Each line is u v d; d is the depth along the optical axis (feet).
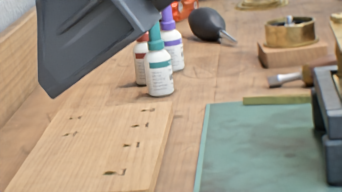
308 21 3.657
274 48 3.589
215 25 4.129
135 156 2.599
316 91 2.657
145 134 2.787
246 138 2.766
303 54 3.543
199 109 3.155
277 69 3.544
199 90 3.397
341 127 2.266
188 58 3.927
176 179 2.523
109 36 1.332
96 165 2.568
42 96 3.624
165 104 3.083
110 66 3.978
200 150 2.714
